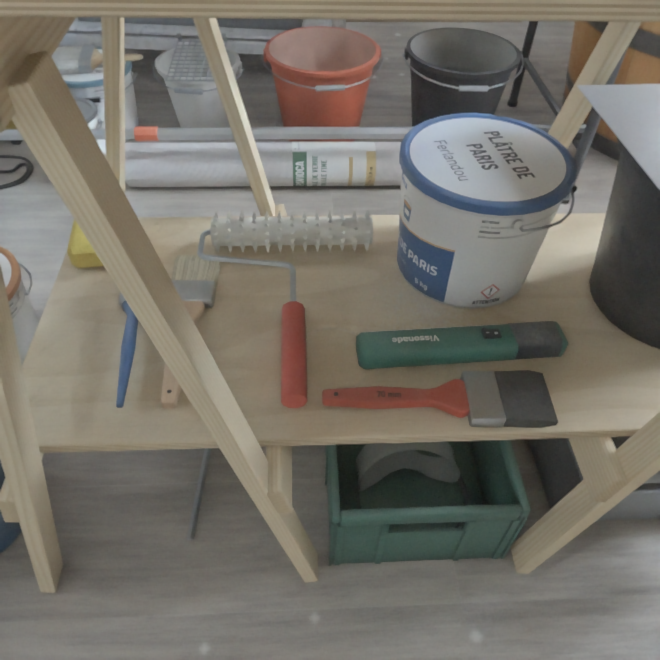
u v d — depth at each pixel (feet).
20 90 0.990
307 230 2.749
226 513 2.934
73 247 2.649
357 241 2.795
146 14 0.792
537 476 3.116
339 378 2.343
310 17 0.808
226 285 2.690
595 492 2.224
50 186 4.788
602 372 2.397
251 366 2.373
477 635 2.582
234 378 2.330
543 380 2.308
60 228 4.425
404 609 2.648
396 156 4.667
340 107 4.892
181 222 2.996
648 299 2.333
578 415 2.250
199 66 5.341
